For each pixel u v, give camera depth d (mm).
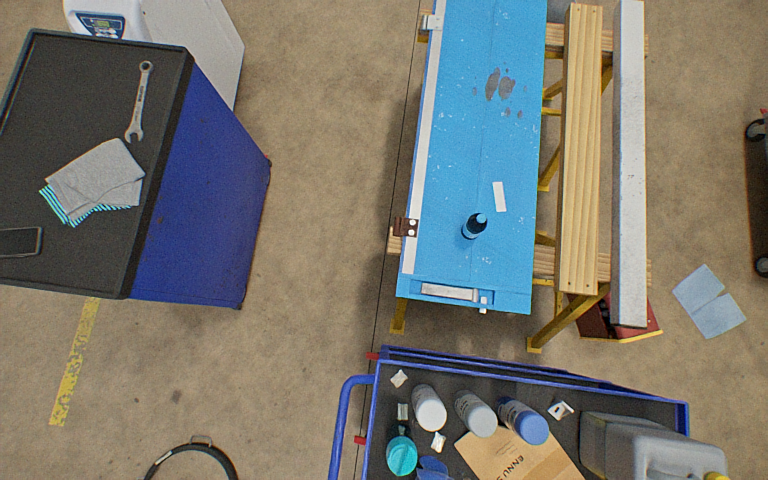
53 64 1110
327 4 2307
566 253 1187
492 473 959
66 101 1085
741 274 1979
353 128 2135
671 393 1853
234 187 1543
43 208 1018
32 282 974
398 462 813
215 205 1406
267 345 1884
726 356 1892
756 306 1945
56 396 1825
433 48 1357
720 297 1950
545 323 1918
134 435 1792
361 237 2003
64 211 1012
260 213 1863
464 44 1363
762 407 1843
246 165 1630
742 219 2042
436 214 1228
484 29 1377
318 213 2029
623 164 1240
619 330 1582
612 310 1178
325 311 1921
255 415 1815
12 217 1012
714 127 2156
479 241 1211
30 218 1012
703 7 2326
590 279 1170
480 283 1183
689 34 2284
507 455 980
